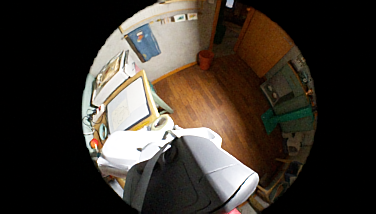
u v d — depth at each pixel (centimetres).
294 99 59.0
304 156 43.6
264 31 53.9
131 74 41.3
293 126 70.4
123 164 5.2
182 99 109.5
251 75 129.4
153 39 46.9
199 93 112.8
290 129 77.7
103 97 29.6
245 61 136.2
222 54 138.7
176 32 57.2
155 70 93.1
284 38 33.8
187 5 27.0
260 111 111.7
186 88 113.9
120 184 16.7
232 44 155.7
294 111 55.8
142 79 31.0
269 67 94.0
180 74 119.8
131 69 42.9
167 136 11.9
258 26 54.6
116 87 34.7
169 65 100.3
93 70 22.5
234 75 125.3
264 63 98.8
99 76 24.1
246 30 81.5
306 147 51.0
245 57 129.2
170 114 103.7
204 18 49.4
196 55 108.2
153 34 42.0
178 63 106.2
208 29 67.6
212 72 123.6
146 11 17.4
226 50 144.3
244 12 165.1
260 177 83.0
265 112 110.6
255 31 67.3
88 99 21.7
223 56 137.0
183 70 122.1
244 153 94.9
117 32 17.9
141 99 28.4
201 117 104.8
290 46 34.0
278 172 77.3
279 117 82.4
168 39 61.3
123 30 20.4
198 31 66.7
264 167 88.0
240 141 99.1
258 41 78.5
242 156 93.8
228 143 98.0
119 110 26.5
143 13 17.8
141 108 27.5
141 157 7.0
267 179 76.4
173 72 117.0
